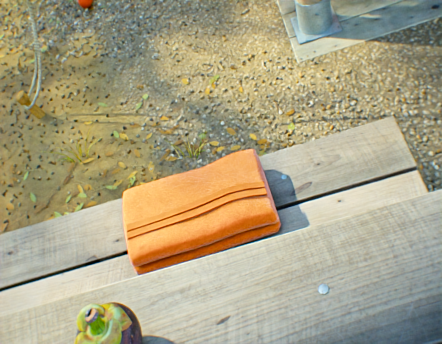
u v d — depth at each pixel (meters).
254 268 0.585
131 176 1.842
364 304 0.530
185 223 0.986
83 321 0.525
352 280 0.548
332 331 0.521
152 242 0.973
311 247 0.583
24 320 0.619
